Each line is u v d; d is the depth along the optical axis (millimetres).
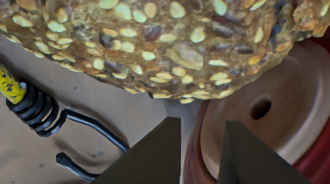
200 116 234
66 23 135
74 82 280
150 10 131
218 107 221
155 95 163
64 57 151
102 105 291
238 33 137
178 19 134
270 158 65
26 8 134
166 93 161
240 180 60
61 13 131
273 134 198
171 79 153
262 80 211
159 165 63
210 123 219
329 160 183
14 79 269
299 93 196
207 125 220
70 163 303
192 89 160
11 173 325
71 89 283
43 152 314
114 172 61
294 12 140
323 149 185
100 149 313
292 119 194
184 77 152
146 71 150
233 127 73
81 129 302
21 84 272
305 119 188
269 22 137
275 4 140
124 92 285
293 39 150
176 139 69
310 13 141
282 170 62
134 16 131
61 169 323
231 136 71
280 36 147
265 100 210
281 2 140
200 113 236
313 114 188
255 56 146
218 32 136
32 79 279
